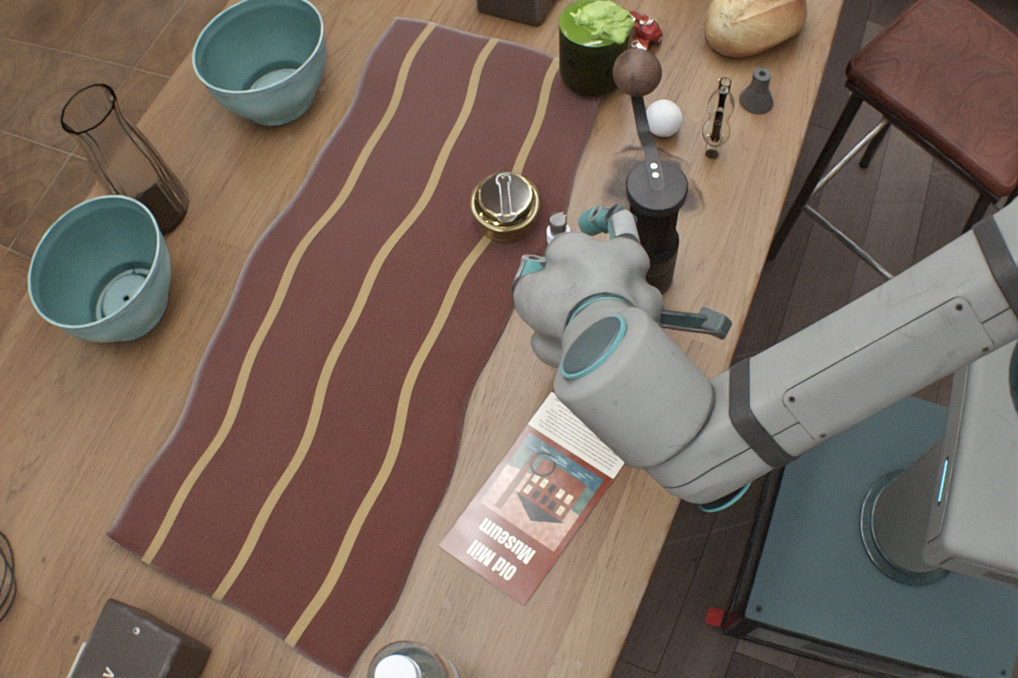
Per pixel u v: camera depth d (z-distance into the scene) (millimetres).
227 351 953
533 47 1099
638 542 837
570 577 828
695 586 1700
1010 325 468
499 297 952
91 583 858
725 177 997
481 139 1042
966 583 1360
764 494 1661
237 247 1011
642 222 821
